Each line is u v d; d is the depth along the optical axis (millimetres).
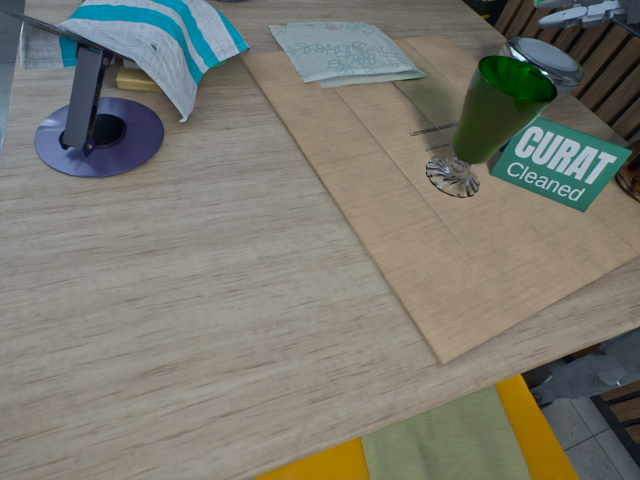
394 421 255
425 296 306
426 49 569
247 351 262
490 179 408
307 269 310
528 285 329
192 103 400
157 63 331
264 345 266
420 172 397
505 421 522
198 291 283
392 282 310
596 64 897
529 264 344
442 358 277
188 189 340
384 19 620
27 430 216
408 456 485
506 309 311
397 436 502
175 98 356
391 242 335
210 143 380
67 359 241
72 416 223
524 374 1068
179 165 356
